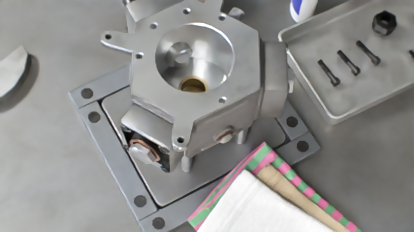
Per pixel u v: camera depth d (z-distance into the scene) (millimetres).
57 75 707
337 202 660
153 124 552
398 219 655
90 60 716
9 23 732
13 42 722
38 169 663
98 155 672
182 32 594
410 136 692
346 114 676
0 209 645
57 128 682
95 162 668
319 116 698
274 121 680
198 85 638
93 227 641
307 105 703
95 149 674
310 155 668
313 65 722
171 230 633
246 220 634
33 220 642
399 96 711
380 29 730
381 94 710
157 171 654
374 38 738
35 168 664
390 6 756
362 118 699
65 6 743
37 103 693
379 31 734
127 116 556
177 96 555
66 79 706
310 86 687
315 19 726
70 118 687
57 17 737
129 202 640
